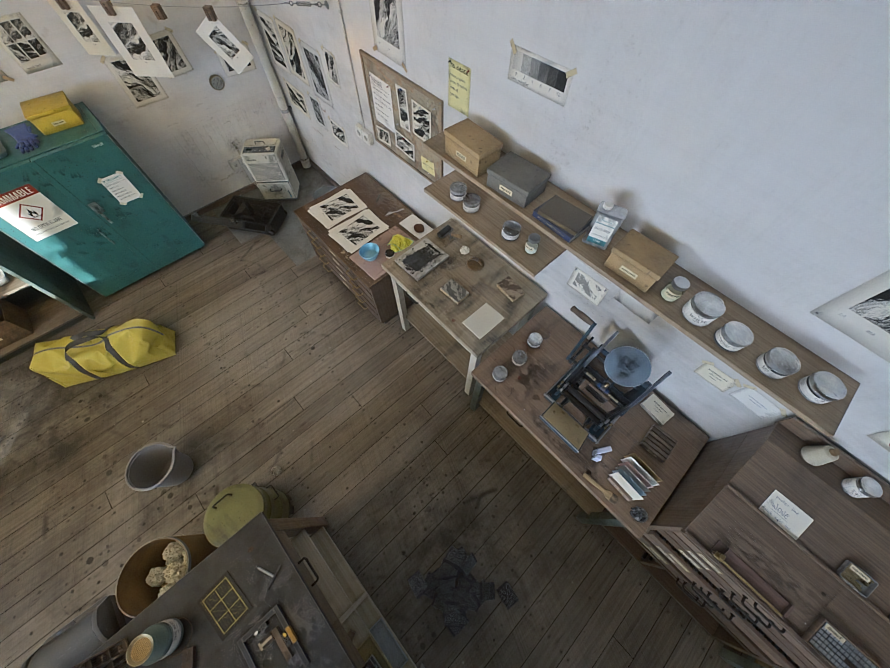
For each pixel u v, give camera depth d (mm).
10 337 2645
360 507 2284
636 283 1301
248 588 1345
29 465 2364
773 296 1184
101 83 2470
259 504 1871
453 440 2502
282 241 3366
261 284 3120
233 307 2998
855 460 1296
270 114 3356
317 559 1779
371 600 1957
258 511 1854
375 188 2852
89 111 2392
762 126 945
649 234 1385
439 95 1784
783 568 1282
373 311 2803
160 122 2833
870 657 1175
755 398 1476
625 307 1716
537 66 1308
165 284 3098
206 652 1254
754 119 949
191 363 2743
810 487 1327
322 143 3337
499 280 2131
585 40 1138
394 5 1643
